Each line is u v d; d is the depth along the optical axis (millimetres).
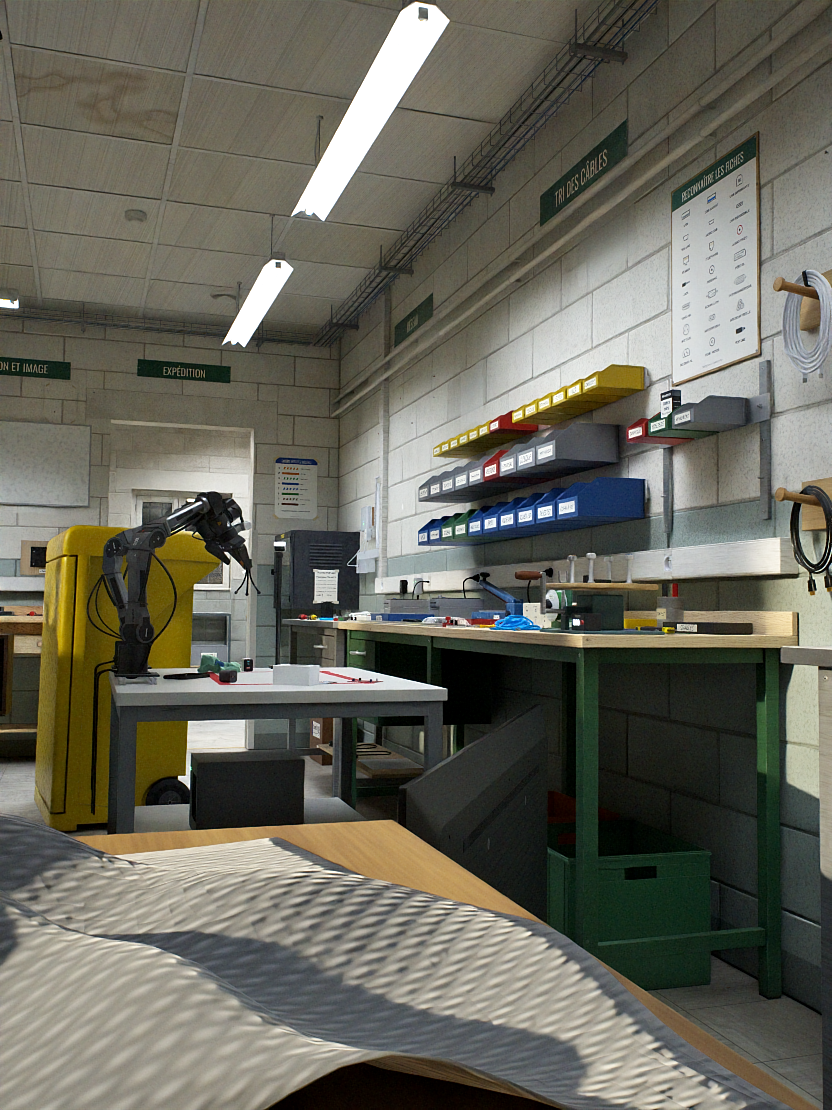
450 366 5153
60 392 6810
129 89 3920
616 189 3568
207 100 3998
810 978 2525
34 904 292
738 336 2866
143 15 3431
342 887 297
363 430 6728
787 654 1678
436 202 5002
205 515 3482
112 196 4940
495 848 1701
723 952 2864
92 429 6859
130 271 6035
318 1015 244
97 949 221
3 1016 213
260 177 4705
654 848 2967
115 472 10368
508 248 4489
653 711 3245
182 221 5248
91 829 4479
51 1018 207
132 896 294
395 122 4161
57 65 3752
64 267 5976
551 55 3649
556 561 3815
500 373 4525
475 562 4752
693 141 3020
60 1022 205
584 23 3341
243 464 10764
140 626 3073
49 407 6784
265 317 6953
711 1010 2505
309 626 5451
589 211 3757
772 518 2714
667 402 2923
